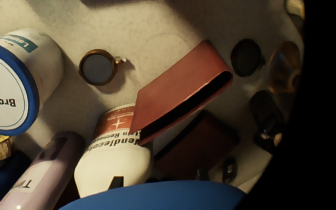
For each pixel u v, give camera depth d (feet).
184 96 0.602
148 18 0.879
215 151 0.781
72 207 0.170
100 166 0.662
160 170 0.927
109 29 0.958
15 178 1.179
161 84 0.815
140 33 0.906
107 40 0.972
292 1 0.503
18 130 0.838
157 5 0.851
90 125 1.106
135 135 0.755
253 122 0.723
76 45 1.036
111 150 0.712
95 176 0.637
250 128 0.734
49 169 0.890
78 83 1.077
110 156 0.683
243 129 0.755
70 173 0.929
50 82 0.919
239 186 0.762
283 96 0.619
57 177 0.860
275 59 0.618
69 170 0.930
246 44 0.671
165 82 0.800
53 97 1.154
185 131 0.893
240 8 0.691
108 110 1.046
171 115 0.677
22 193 0.760
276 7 0.595
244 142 0.756
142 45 0.914
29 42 0.937
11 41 0.893
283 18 0.582
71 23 1.021
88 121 1.105
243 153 0.761
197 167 0.835
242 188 0.725
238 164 0.780
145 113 0.724
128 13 0.909
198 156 0.825
